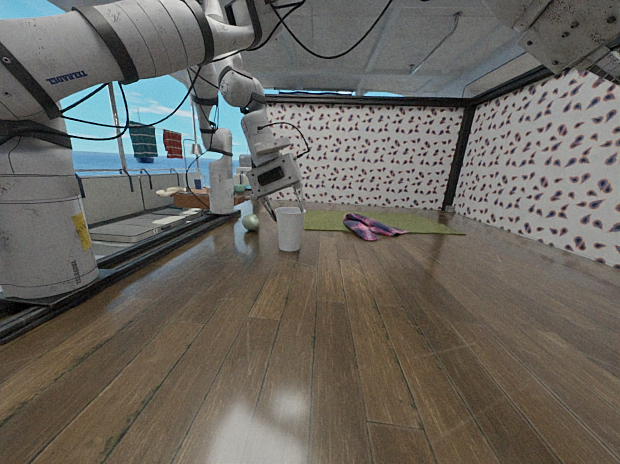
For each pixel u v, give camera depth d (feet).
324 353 0.887
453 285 1.480
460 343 0.975
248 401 0.693
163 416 0.641
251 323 1.034
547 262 1.971
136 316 1.042
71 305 1.077
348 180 4.591
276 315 1.097
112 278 1.297
